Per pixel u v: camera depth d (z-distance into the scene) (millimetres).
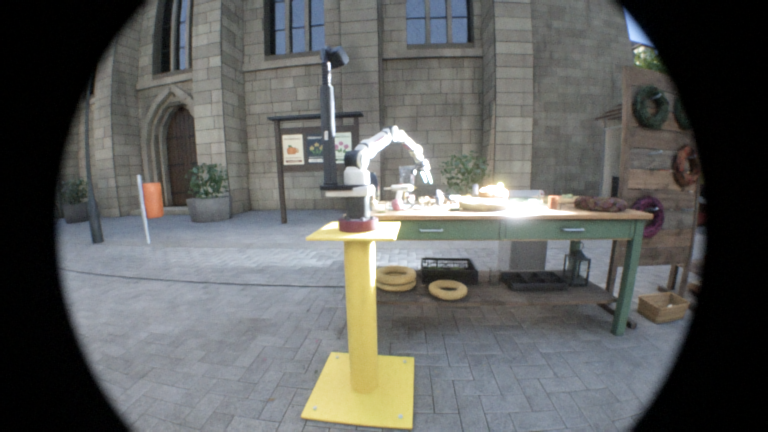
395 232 1120
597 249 3529
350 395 1276
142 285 2603
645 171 1762
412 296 1859
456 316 2022
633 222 1485
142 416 1056
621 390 1166
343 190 1124
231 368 1468
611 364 1369
